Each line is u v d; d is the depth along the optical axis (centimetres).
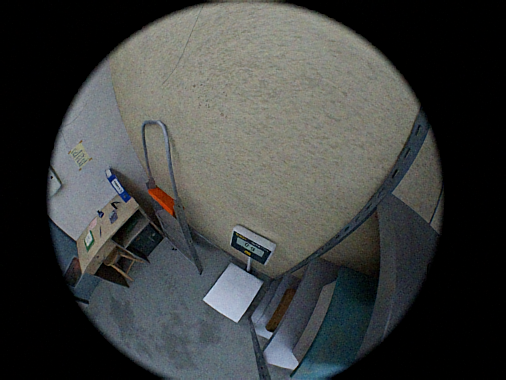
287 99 20.6
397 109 8.6
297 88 18.0
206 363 55.1
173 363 46.3
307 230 43.1
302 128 23.3
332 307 22.5
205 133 38.8
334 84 13.8
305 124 22.3
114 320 58.5
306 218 39.7
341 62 10.0
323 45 9.2
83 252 52.1
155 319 80.6
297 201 37.3
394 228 11.6
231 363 58.0
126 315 71.3
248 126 29.7
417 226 10.8
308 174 29.7
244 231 62.9
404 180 14.2
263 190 42.4
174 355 54.8
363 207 23.8
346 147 20.2
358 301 21.4
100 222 76.4
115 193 100.0
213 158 45.2
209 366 52.7
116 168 92.7
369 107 12.5
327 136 21.3
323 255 47.4
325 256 47.1
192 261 105.6
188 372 41.7
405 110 7.4
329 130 20.3
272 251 56.4
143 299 93.0
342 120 17.4
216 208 72.4
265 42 13.2
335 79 13.0
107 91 46.1
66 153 34.3
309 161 27.3
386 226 13.5
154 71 27.4
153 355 46.1
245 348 71.6
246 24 10.6
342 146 20.6
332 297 25.1
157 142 61.9
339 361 9.5
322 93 16.2
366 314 17.6
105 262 76.2
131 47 17.8
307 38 9.5
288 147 28.1
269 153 32.0
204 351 65.7
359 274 27.2
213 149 42.0
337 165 23.8
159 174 96.8
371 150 17.0
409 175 12.8
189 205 99.3
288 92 19.5
